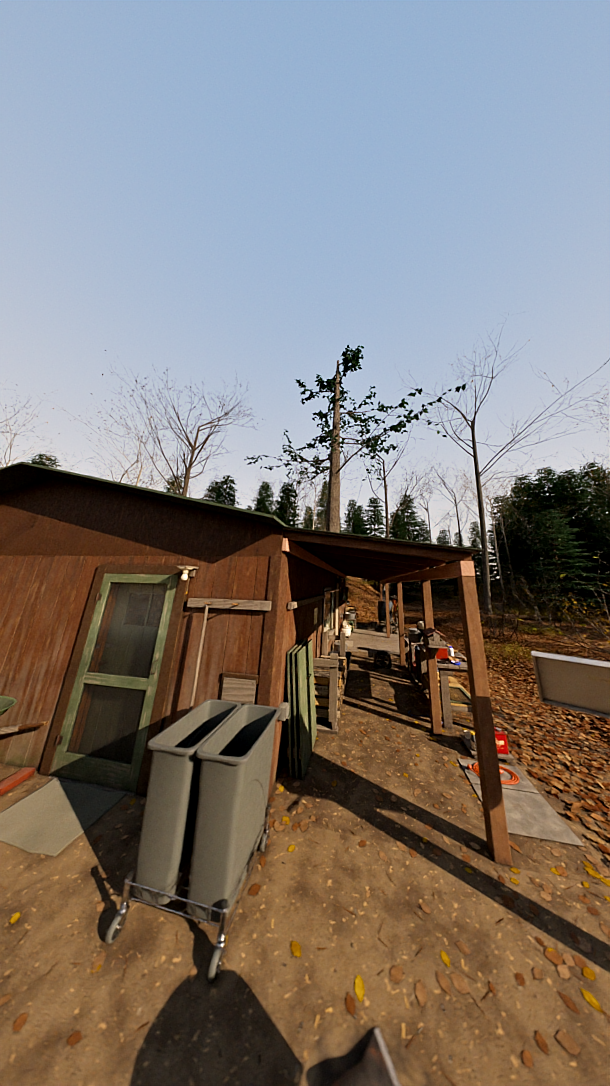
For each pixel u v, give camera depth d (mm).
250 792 1206
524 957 994
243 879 1141
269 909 1120
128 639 2042
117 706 1904
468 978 937
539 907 1151
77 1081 727
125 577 2196
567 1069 763
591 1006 880
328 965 960
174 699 1859
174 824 1120
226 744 1402
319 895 1175
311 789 1781
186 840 1152
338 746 2261
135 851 1346
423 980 929
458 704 2664
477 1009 868
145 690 2055
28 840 1386
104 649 2221
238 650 1877
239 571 2053
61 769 1833
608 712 1280
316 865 1298
